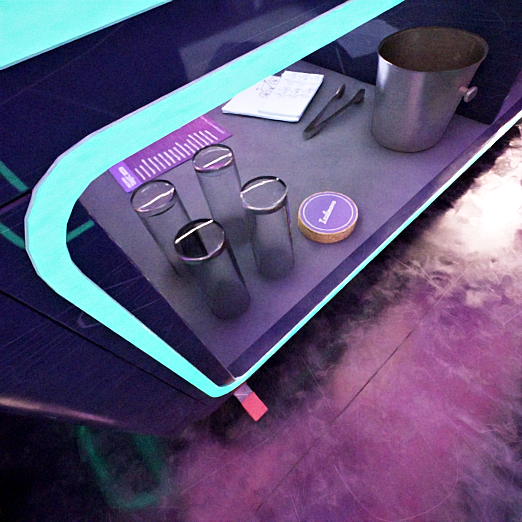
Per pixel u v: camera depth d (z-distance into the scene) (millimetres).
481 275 595
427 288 592
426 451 449
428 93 471
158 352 213
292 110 664
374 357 531
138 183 608
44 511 459
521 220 656
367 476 440
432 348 529
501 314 548
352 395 501
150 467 476
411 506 416
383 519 412
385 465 445
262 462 463
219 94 128
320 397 505
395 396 494
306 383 520
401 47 546
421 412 477
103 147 109
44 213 109
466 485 422
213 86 124
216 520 431
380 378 511
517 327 533
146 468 476
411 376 508
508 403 471
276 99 703
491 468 430
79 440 509
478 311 556
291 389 517
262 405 429
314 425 483
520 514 400
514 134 810
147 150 668
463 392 486
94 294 145
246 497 442
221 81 125
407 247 650
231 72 126
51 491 473
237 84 131
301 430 481
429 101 482
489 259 612
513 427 453
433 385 496
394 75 476
